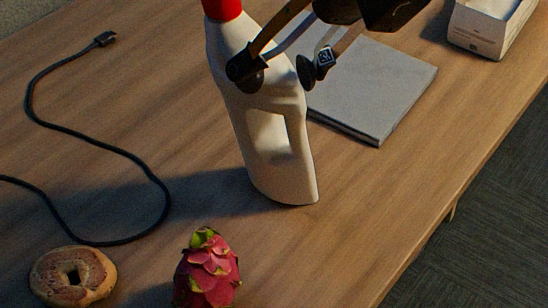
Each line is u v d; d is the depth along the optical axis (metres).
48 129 0.705
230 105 0.561
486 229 1.644
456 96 0.844
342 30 0.863
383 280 0.653
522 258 1.605
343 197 0.711
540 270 1.591
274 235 0.666
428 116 0.812
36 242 0.619
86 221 0.642
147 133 0.724
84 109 0.731
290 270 0.643
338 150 0.753
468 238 1.617
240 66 0.471
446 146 0.784
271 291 0.626
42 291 0.561
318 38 0.845
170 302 0.602
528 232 1.659
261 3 0.901
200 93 0.775
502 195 1.724
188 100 0.765
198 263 0.533
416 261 1.550
